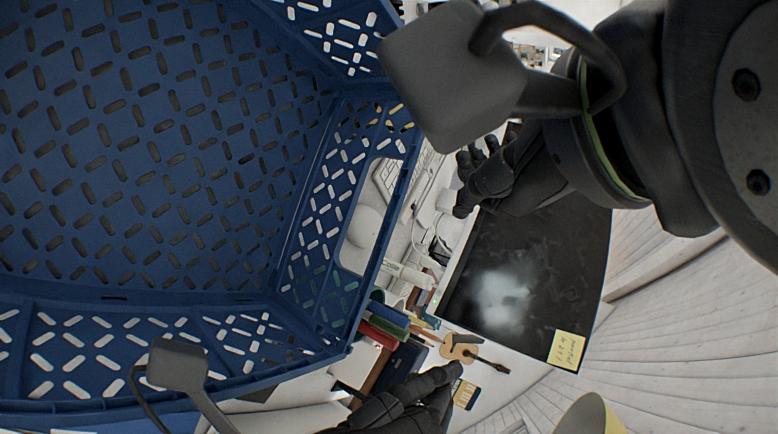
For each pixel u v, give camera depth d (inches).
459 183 148.07
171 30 4.92
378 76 8.65
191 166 6.87
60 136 3.55
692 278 37.28
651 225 70.80
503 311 15.80
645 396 25.11
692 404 12.28
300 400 16.00
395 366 44.92
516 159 4.19
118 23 3.71
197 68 5.99
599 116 2.06
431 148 19.89
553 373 88.54
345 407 39.58
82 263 4.65
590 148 2.27
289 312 9.55
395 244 20.41
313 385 16.80
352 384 15.61
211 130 7.05
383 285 20.88
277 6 5.91
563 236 16.33
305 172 10.45
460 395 108.43
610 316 87.62
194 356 3.33
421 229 24.06
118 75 4.31
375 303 11.11
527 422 60.90
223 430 3.24
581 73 2.13
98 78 3.90
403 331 10.80
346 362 16.10
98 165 4.80
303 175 10.48
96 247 4.96
